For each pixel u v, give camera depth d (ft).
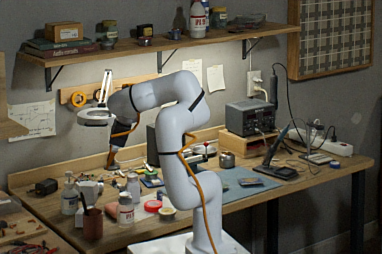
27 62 8.572
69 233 7.319
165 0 9.661
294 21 10.920
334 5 11.337
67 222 7.585
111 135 6.933
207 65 10.214
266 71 10.910
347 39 11.623
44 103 8.758
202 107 6.272
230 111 9.742
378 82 12.529
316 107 11.658
